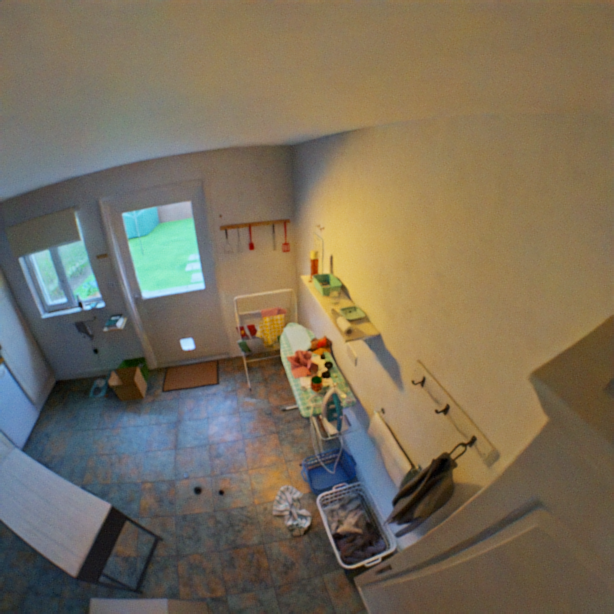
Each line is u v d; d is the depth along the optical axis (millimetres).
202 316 3019
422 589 436
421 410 1049
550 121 357
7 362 1744
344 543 1408
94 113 397
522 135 436
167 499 1655
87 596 833
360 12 184
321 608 1039
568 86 216
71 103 298
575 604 113
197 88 421
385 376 1342
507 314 602
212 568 1235
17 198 1599
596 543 121
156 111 530
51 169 928
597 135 274
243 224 2562
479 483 702
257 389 2829
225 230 2503
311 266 1846
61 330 2389
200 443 2184
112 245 2224
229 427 2373
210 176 2249
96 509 930
